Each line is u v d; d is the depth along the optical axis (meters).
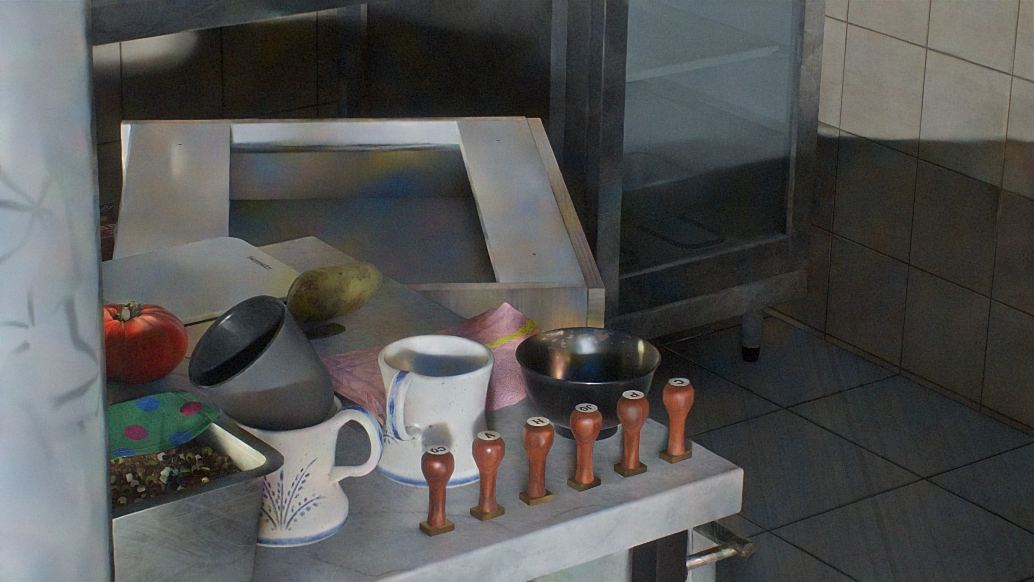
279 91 4.472
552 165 2.922
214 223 2.700
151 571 1.678
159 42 4.294
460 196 3.095
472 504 1.881
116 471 1.727
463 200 3.082
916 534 3.861
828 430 4.231
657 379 4.418
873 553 3.797
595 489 1.910
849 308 4.530
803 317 4.640
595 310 2.554
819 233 4.557
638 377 1.953
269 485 1.795
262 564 1.782
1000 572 3.747
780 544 3.819
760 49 4.254
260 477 1.689
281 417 1.779
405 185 3.082
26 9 0.250
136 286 2.247
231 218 3.001
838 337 4.570
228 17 3.528
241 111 4.437
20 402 0.264
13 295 0.260
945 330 4.336
